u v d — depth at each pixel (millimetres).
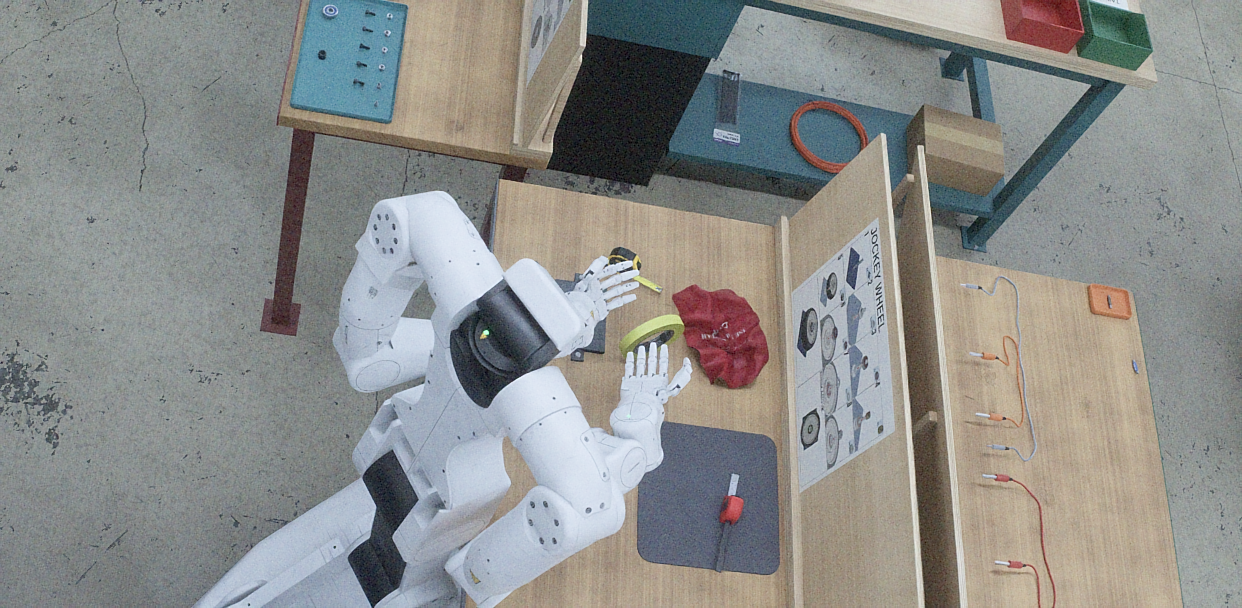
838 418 2482
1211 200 4592
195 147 3615
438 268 1890
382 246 1967
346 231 3620
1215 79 4912
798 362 2663
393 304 2012
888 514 2268
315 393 3381
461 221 1921
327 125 2691
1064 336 2936
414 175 3760
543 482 1807
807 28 4433
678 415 2588
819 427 2535
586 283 2452
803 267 2736
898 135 4070
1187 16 5043
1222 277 4431
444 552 2259
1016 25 3295
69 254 3370
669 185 3978
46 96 3563
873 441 2360
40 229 3380
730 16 3319
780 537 2524
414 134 2727
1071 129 3677
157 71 3695
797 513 2512
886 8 3268
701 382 2636
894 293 2411
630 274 2556
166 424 3236
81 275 3353
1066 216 4356
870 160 2593
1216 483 4015
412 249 1925
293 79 2712
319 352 3436
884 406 2355
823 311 2622
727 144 3874
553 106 2815
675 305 2702
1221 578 3855
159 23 3771
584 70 3519
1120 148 4581
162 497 3150
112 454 3163
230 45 3800
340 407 3382
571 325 1811
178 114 3649
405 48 2823
